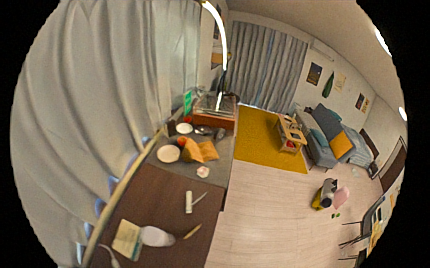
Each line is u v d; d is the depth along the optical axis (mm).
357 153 1450
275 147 2024
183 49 699
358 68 1104
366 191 975
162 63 600
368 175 1320
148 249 284
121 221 338
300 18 1044
